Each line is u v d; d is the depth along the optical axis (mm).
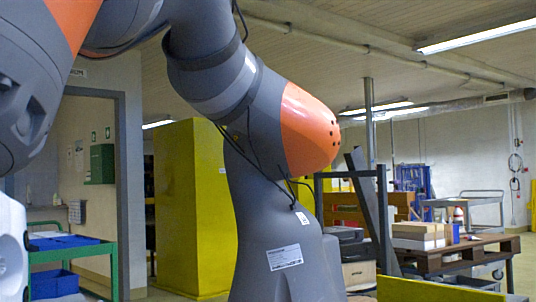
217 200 4756
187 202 4709
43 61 180
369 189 2727
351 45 4645
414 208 7815
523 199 8717
